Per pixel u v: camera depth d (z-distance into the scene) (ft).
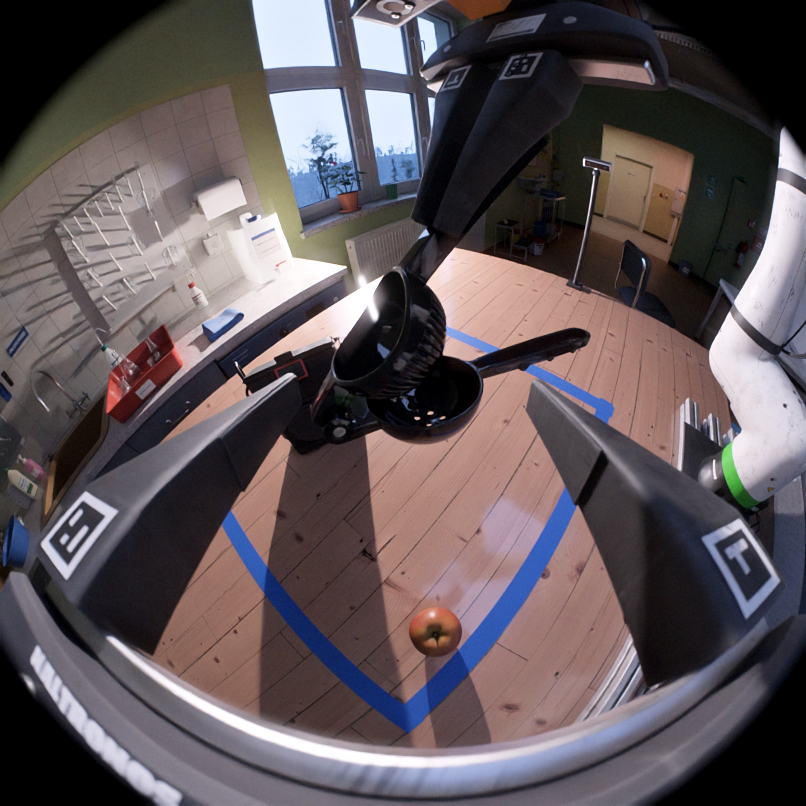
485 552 1.183
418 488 1.448
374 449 1.636
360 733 0.624
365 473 1.539
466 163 0.257
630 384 1.711
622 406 1.597
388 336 0.535
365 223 5.210
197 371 2.346
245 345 2.749
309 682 0.807
